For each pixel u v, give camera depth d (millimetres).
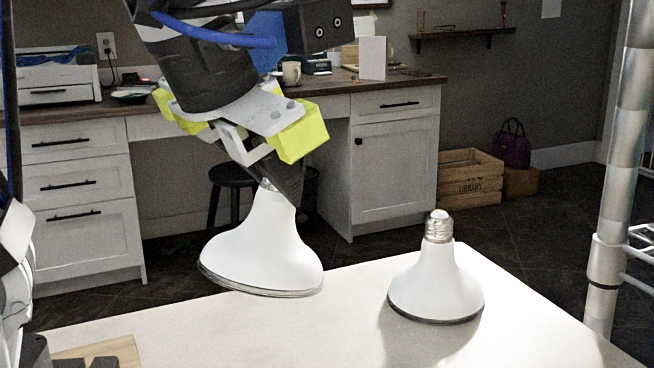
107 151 2208
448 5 3134
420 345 503
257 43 292
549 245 2720
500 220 3001
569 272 2476
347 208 2741
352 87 2483
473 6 3194
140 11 303
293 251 413
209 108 354
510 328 524
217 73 344
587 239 2772
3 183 364
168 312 560
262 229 411
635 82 476
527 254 2639
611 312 549
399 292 550
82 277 2402
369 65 2594
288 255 407
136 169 2754
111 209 2281
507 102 3484
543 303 562
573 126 3745
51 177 2167
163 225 2875
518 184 3266
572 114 3711
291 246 415
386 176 2730
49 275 2268
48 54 2419
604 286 537
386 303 567
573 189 3401
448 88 3295
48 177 2163
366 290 591
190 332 528
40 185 2161
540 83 3536
